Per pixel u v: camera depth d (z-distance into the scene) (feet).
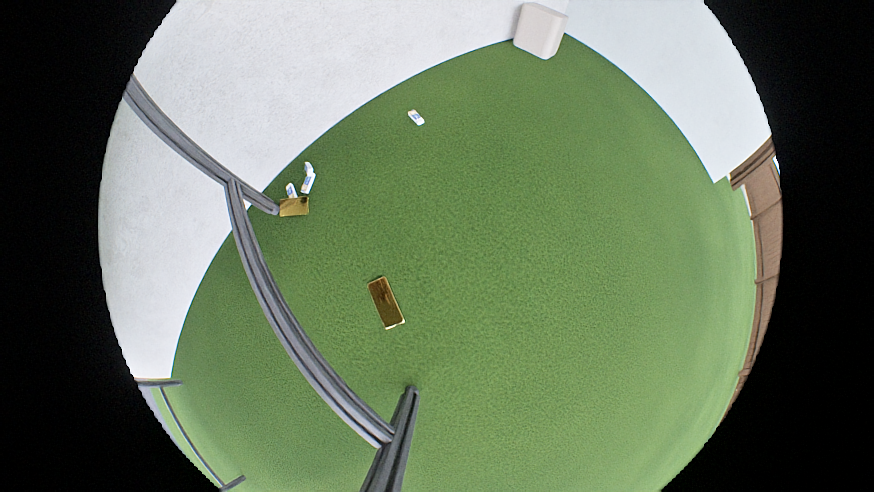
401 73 2.170
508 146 1.925
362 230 1.647
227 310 1.341
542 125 2.045
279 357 1.255
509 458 0.964
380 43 1.617
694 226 1.644
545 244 1.605
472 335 1.388
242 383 1.074
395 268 1.550
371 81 1.964
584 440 0.928
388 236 1.631
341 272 1.534
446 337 1.385
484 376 1.278
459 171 1.822
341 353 1.321
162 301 0.729
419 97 2.167
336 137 1.987
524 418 1.123
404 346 1.360
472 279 1.524
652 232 1.626
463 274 1.536
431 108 2.098
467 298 1.478
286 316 0.785
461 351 1.349
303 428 1.011
